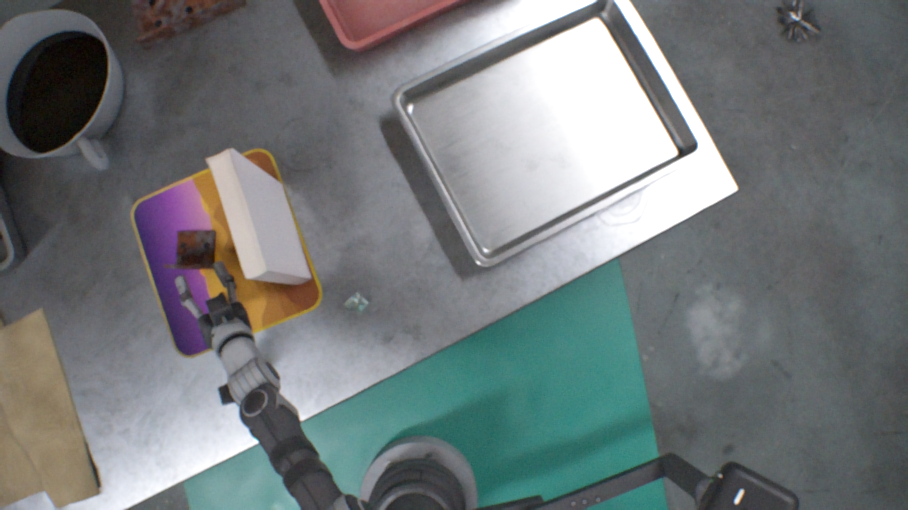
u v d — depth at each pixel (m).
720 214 1.642
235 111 0.766
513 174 0.756
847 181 1.648
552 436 0.883
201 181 0.756
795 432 1.606
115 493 0.736
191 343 0.744
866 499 1.593
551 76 0.763
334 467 0.881
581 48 0.766
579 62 0.764
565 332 0.892
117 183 0.760
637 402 0.886
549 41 0.766
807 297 1.628
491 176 0.756
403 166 0.761
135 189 0.760
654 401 1.613
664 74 0.727
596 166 0.756
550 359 0.890
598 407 0.886
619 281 0.896
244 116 0.765
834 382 1.614
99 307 0.751
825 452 1.602
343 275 0.753
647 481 0.737
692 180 0.759
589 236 0.755
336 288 0.752
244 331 0.619
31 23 0.723
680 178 0.760
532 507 0.752
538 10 0.773
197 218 0.753
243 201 0.564
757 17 1.678
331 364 0.746
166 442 0.741
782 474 1.599
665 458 0.737
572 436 0.883
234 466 0.881
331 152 0.762
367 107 0.765
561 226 0.716
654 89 0.755
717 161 0.761
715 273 1.633
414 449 0.838
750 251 1.636
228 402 0.658
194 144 0.763
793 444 1.604
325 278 0.753
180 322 0.746
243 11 0.774
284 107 0.766
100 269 0.754
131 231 0.757
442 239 0.755
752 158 1.652
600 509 0.876
